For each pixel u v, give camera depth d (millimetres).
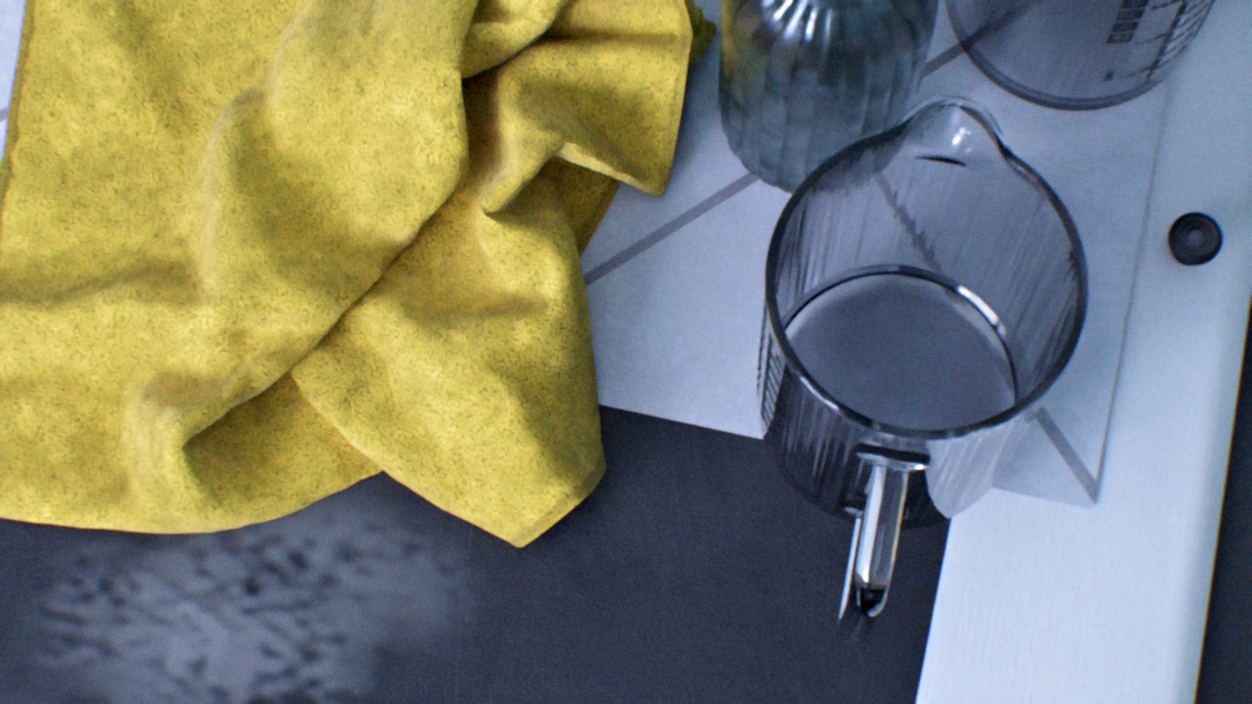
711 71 821
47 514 782
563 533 787
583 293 783
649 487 789
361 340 791
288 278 782
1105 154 810
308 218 800
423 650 779
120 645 782
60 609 786
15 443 793
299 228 797
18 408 796
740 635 777
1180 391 792
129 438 789
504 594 783
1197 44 820
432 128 785
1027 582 779
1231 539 783
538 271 780
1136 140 811
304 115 801
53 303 794
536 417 768
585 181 811
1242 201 807
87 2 827
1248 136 812
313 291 781
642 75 795
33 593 787
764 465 790
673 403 795
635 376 797
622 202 811
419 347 776
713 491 789
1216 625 777
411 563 786
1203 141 812
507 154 793
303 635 781
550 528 787
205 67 824
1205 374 793
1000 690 772
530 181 799
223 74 824
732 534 785
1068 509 784
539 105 790
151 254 807
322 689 777
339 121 797
